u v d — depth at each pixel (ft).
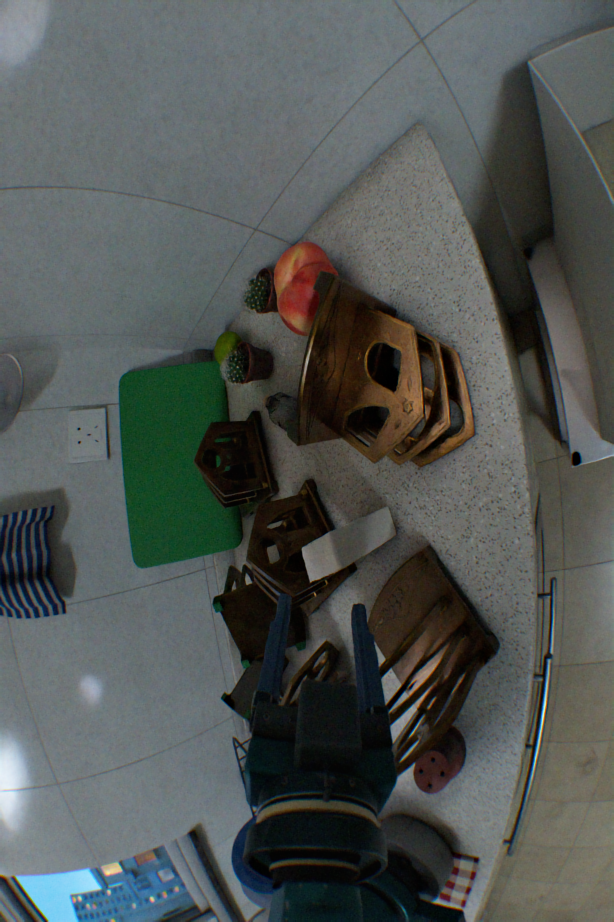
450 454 0.830
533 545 0.624
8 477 1.197
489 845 0.547
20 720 0.932
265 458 1.666
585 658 1.735
